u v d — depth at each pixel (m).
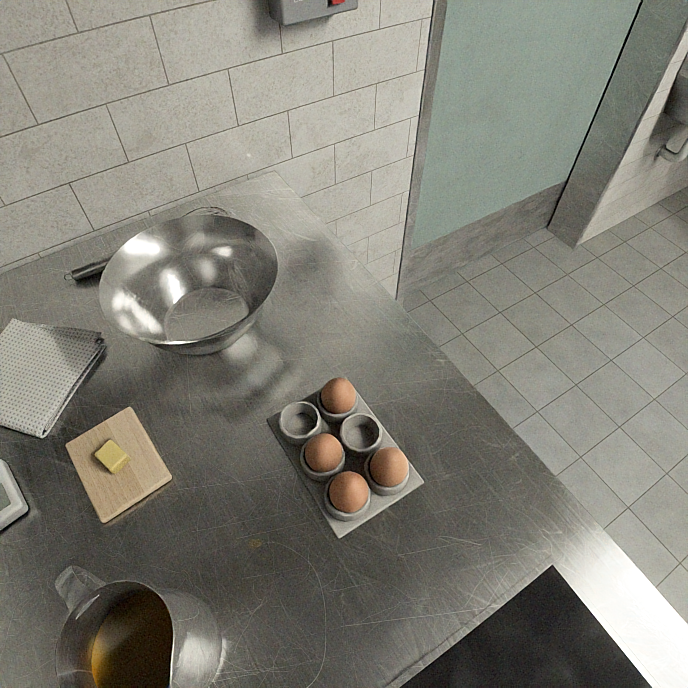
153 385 0.626
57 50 0.597
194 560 0.498
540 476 0.551
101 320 0.692
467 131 1.398
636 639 0.449
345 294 0.720
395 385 0.625
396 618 0.465
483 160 1.542
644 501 1.418
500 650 0.443
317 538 0.511
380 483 0.519
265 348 0.661
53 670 0.435
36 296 0.721
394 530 0.516
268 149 0.888
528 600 0.469
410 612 0.468
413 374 0.635
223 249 0.699
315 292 0.722
